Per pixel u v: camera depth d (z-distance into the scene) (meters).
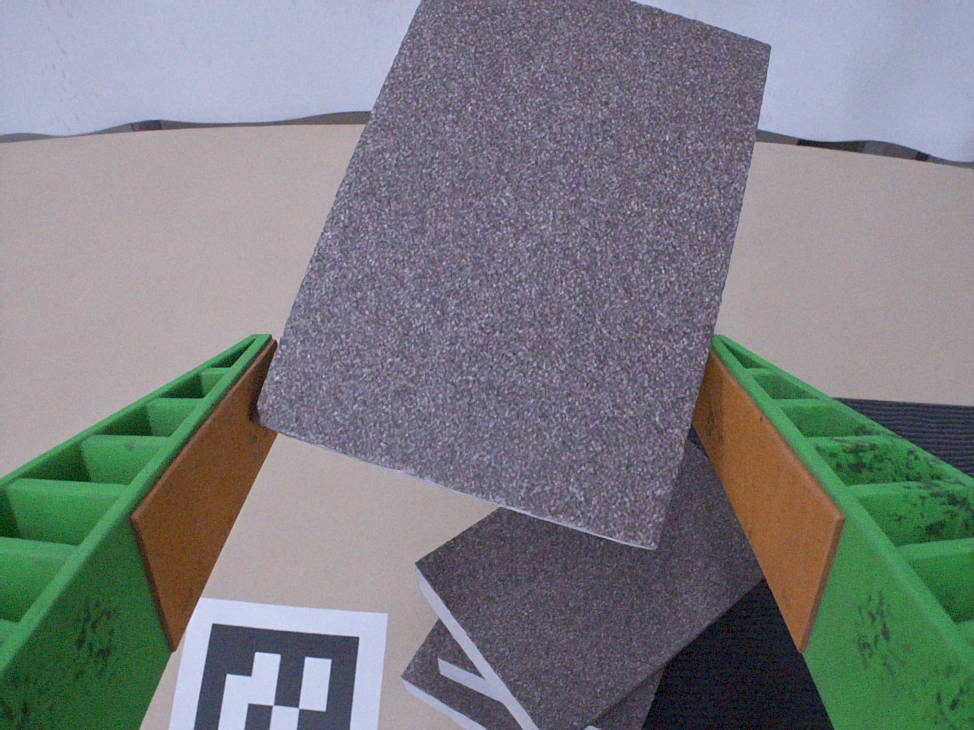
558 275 0.123
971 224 0.520
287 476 0.383
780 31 0.504
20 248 0.486
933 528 0.082
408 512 0.372
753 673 0.320
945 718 0.053
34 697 0.055
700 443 0.396
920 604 0.060
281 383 0.120
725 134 0.128
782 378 0.115
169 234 0.492
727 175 0.127
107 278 0.467
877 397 0.418
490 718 0.238
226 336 0.438
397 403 0.119
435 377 0.119
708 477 0.238
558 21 0.134
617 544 0.224
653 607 0.212
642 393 0.119
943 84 0.521
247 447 0.117
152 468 0.086
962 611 0.071
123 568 0.075
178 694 0.311
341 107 0.575
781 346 0.440
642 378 0.119
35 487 0.080
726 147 0.128
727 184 0.126
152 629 0.081
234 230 0.494
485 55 0.132
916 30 0.487
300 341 0.121
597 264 0.123
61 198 0.519
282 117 0.570
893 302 0.465
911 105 0.547
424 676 0.247
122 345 0.433
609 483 0.116
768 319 0.453
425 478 0.116
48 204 0.515
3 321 0.444
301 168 0.535
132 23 0.501
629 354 0.120
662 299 0.122
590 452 0.117
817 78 0.527
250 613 0.337
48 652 0.058
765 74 0.131
